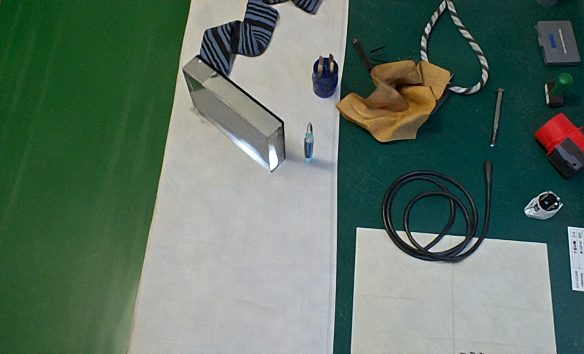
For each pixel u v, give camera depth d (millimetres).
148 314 870
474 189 953
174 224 928
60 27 2013
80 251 1682
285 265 901
